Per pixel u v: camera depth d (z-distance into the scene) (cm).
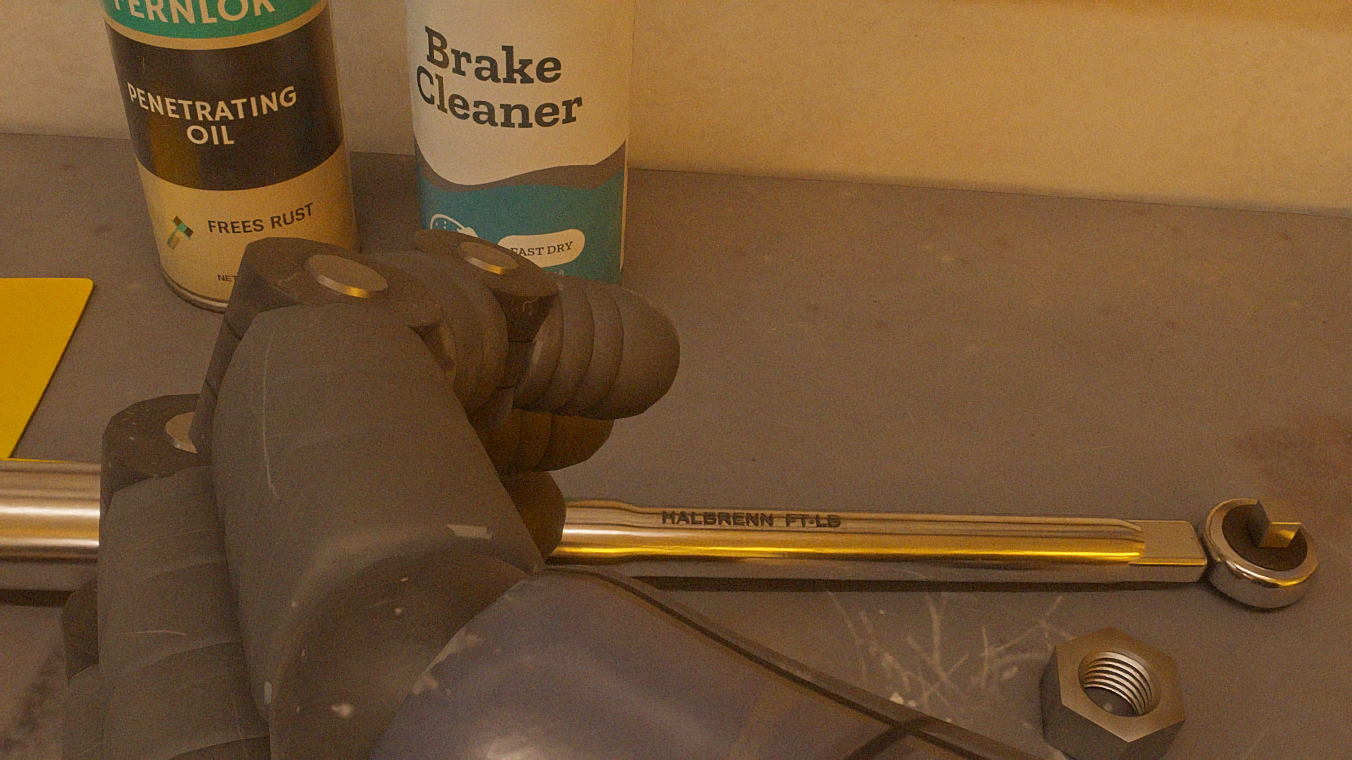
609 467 38.3
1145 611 35.6
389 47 48.3
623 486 37.8
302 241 9.2
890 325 44.0
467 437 7.4
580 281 11.5
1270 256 48.5
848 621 34.8
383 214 46.7
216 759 7.1
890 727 5.3
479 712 5.1
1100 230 49.0
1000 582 35.3
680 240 46.7
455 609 5.7
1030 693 33.4
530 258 39.4
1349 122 49.8
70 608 11.3
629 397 11.6
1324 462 40.5
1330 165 51.1
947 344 43.5
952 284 45.9
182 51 35.9
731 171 51.8
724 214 48.1
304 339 7.8
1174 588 36.3
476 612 5.7
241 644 8.0
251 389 7.6
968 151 51.0
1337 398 42.8
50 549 31.3
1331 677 34.3
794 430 40.0
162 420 10.4
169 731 7.3
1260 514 35.3
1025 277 46.5
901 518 34.7
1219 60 48.2
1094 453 40.1
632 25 37.1
